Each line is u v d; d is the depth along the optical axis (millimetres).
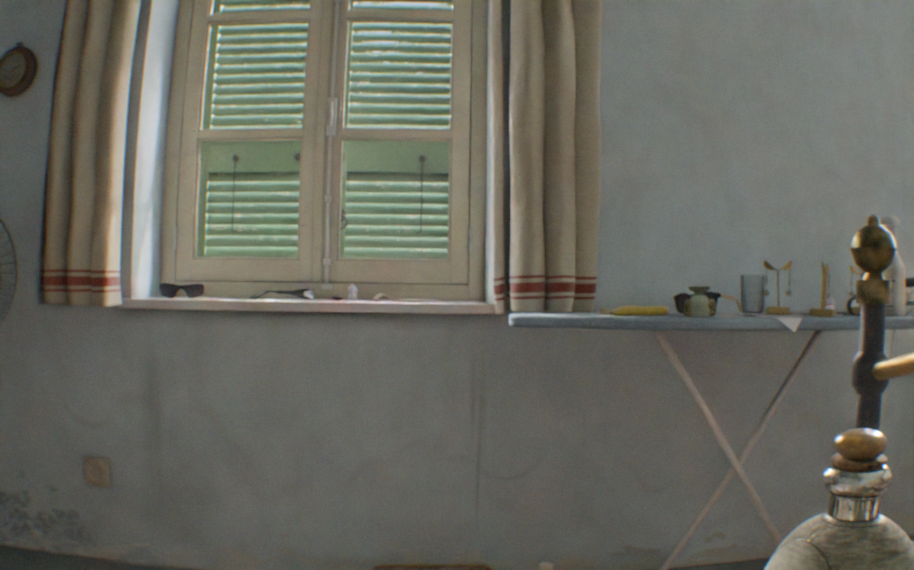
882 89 2199
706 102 2148
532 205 1919
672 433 2143
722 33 2152
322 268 2331
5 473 1986
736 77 2156
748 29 2159
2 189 1984
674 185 2140
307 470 2063
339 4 2330
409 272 2352
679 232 2142
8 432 1988
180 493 2033
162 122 2235
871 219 719
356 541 2074
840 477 470
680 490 2146
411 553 2086
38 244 1996
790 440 2174
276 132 2318
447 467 2093
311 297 2152
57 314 2002
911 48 2211
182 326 2034
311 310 2028
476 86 2366
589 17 1968
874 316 712
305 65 2334
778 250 2167
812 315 1784
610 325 1740
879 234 704
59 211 1836
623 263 2129
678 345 2143
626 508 2133
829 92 2182
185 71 2292
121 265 2018
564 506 2119
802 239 2173
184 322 2034
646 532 2139
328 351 2067
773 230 2165
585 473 2123
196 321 2037
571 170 1944
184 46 2291
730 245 2154
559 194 1935
